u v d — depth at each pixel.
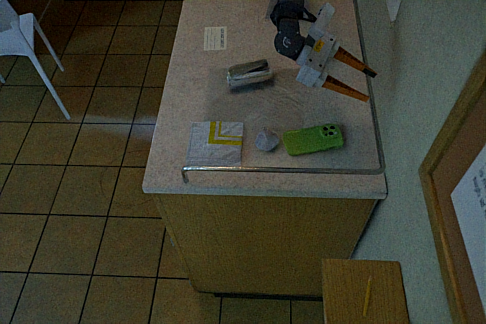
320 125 1.122
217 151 1.079
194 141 1.101
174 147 1.098
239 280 1.608
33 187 2.216
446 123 0.626
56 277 1.925
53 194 2.186
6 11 1.930
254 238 1.273
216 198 1.077
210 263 1.471
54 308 1.843
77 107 2.539
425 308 0.750
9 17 1.962
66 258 1.977
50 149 2.359
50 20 2.989
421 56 0.798
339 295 0.860
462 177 0.592
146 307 1.830
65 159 2.314
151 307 1.832
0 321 1.820
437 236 0.650
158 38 2.887
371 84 1.114
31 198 2.177
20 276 1.935
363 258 1.235
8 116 2.517
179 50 1.320
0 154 2.352
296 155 1.064
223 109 1.167
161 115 1.164
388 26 1.027
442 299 0.679
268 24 1.378
